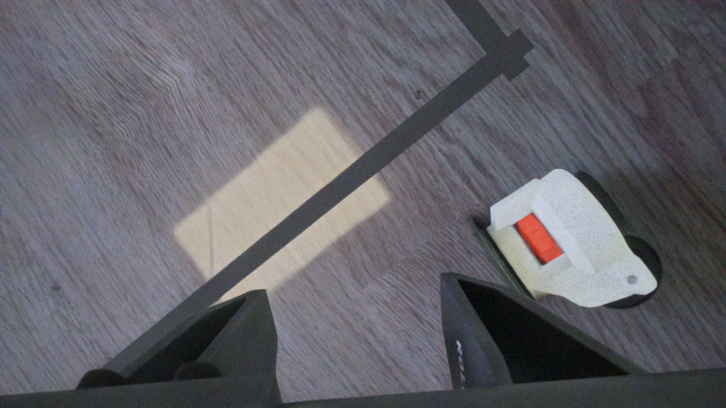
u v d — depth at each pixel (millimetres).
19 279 430
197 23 374
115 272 410
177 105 384
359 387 377
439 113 345
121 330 415
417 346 365
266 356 93
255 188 378
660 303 329
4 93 414
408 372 368
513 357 86
